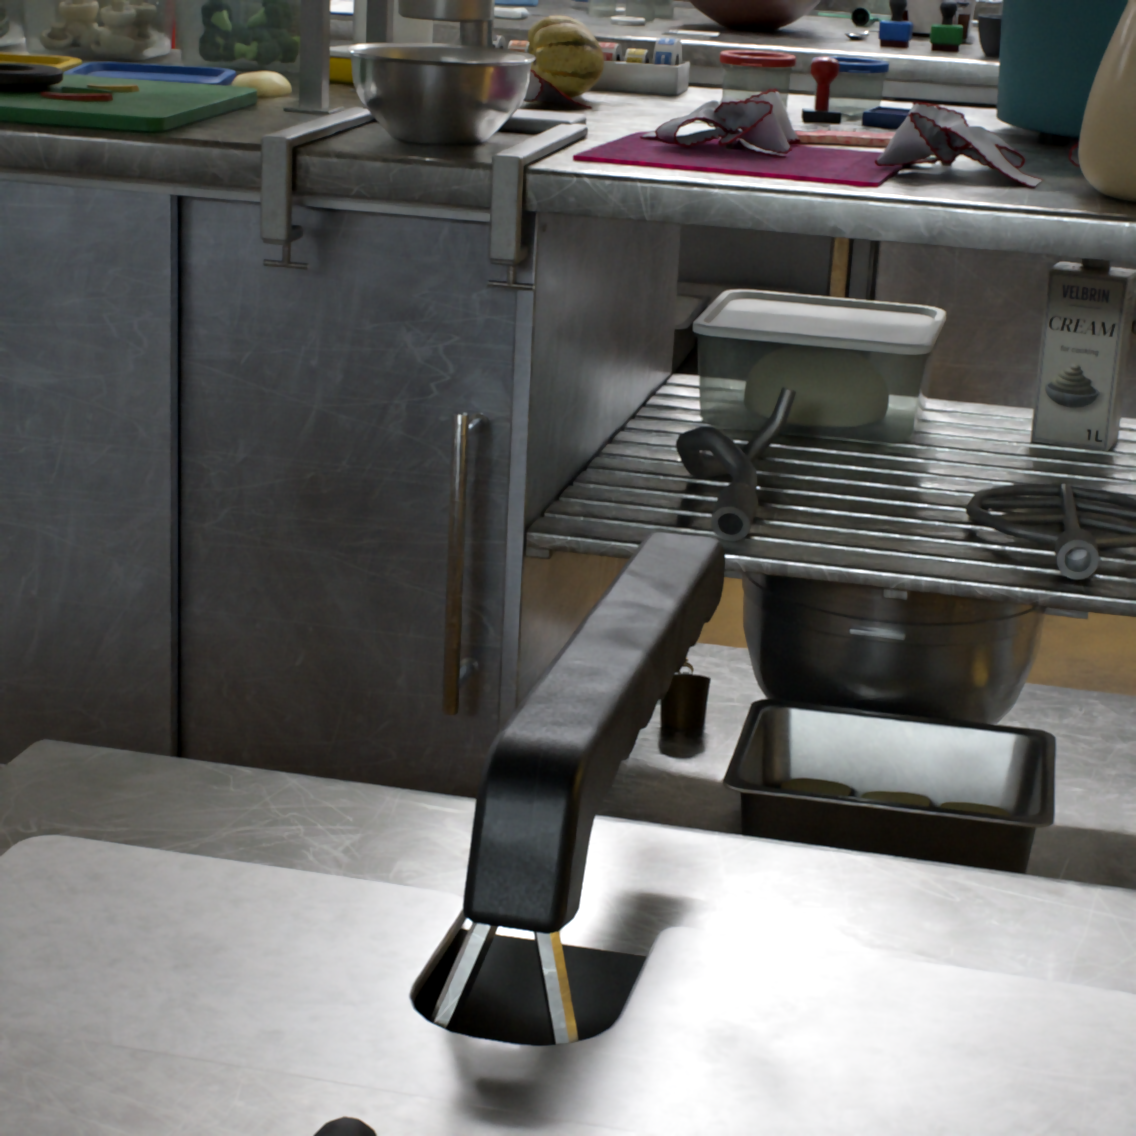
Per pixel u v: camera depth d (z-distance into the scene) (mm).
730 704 2869
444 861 716
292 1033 597
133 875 680
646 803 2565
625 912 689
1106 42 2434
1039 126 2509
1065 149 2489
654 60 2815
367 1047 592
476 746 2405
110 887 672
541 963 606
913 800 2539
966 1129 568
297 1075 573
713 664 3004
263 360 2341
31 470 2407
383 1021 605
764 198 2124
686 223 2147
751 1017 617
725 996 627
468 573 2354
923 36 4475
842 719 2580
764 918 689
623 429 2708
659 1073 586
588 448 2544
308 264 2257
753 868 722
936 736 2564
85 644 2449
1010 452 2681
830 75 2600
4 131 2274
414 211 2234
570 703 639
